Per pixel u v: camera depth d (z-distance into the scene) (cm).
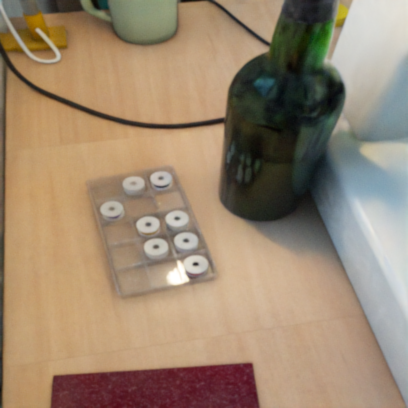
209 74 59.8
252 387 37.6
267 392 37.7
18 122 54.8
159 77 59.4
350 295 42.5
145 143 53.0
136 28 60.3
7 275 43.5
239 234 46.2
